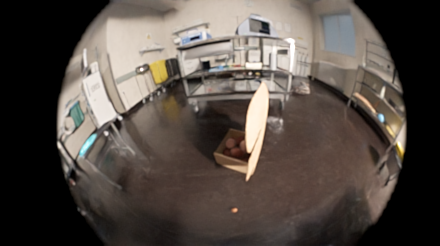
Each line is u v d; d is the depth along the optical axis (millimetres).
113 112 1048
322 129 696
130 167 511
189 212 342
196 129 843
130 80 1338
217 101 1250
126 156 595
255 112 267
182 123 935
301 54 2270
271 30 630
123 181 395
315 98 1233
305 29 1621
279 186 423
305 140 635
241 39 631
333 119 789
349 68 905
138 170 504
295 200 342
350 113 857
